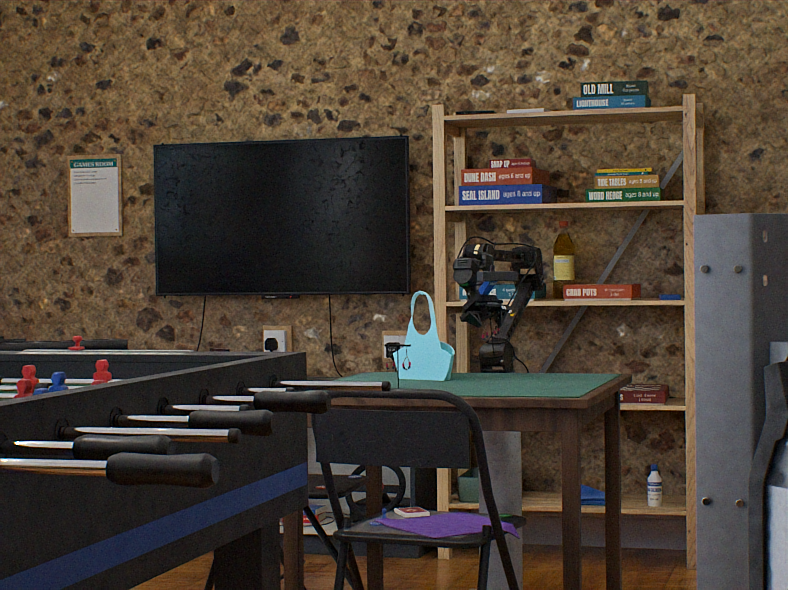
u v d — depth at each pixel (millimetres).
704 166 5632
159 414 2201
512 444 4570
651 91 5675
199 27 6157
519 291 4803
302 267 5913
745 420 2948
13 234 6414
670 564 5379
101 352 2876
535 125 5744
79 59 6302
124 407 2094
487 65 5842
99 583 2020
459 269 4381
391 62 5945
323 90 6026
